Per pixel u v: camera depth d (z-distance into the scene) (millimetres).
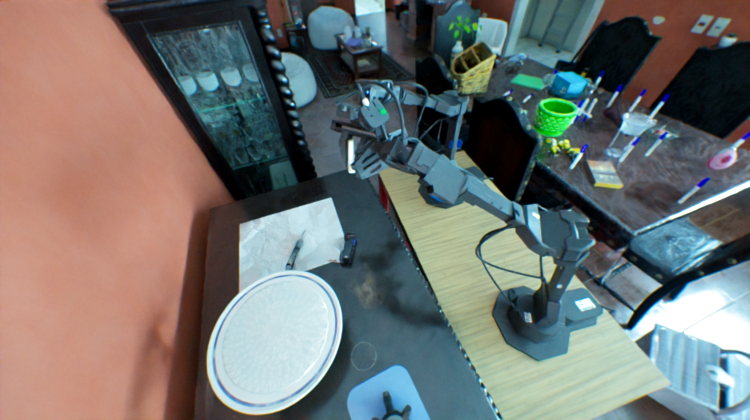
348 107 579
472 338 767
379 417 557
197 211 1074
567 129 1556
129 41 974
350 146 679
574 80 1592
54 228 490
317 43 5057
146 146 866
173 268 801
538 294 724
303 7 5418
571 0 4093
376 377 606
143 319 626
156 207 814
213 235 926
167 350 670
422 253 970
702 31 2138
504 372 706
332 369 625
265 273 811
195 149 1256
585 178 1271
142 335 609
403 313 704
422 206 1127
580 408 646
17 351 382
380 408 567
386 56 4703
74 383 441
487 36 2932
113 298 565
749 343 1421
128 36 978
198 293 890
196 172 1184
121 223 654
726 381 1107
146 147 864
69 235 514
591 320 772
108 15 892
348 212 961
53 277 461
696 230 1380
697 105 1629
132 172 756
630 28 1832
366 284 767
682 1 2195
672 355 1234
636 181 1237
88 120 656
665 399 1224
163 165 931
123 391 521
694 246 1316
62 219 510
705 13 2101
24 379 380
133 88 900
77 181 570
